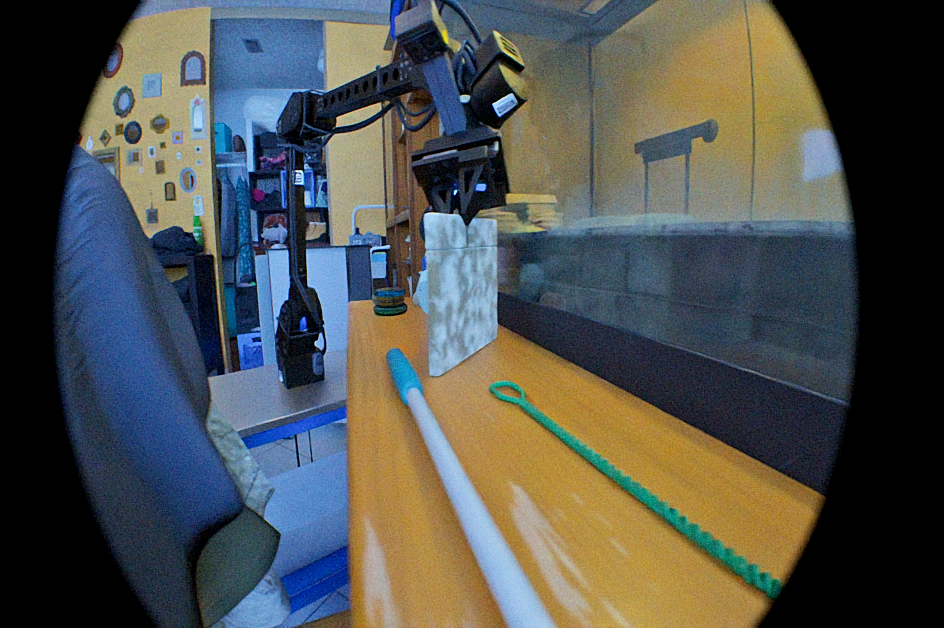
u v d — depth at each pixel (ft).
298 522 2.679
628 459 0.693
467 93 1.460
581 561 0.469
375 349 1.499
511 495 0.612
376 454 0.746
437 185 1.325
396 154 7.190
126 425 0.547
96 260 0.524
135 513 0.503
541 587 0.434
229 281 13.485
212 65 8.207
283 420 2.311
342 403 2.575
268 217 12.536
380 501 0.605
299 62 11.353
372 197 9.656
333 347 5.906
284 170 11.947
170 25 7.515
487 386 1.083
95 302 0.515
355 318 2.145
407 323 1.969
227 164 12.162
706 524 0.504
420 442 0.789
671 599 0.394
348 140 9.301
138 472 0.556
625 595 0.410
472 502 0.505
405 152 7.252
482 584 0.444
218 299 8.693
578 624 0.381
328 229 12.657
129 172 7.678
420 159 1.329
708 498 0.559
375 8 8.869
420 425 0.762
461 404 0.968
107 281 0.533
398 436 0.816
